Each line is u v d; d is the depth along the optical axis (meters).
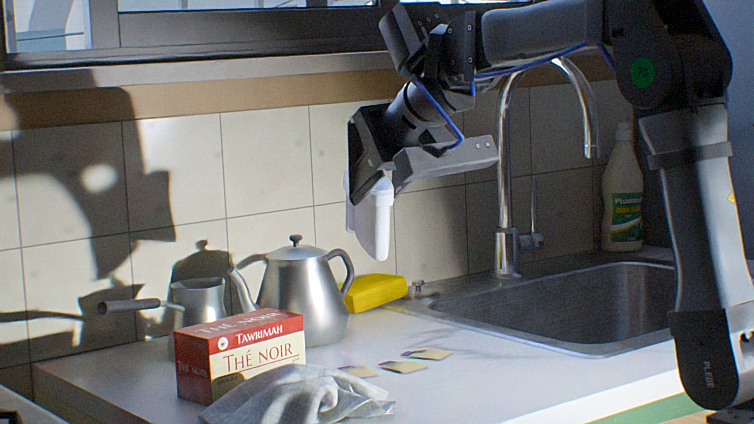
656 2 1.112
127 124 1.630
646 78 1.046
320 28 1.896
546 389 1.357
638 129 2.244
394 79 1.904
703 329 1.043
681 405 1.488
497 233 1.948
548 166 2.110
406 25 1.308
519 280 1.940
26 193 1.553
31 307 1.568
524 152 2.073
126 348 1.626
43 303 1.577
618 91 2.203
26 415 1.296
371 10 1.952
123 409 1.355
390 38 1.327
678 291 1.068
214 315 1.542
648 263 2.034
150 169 1.655
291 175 1.793
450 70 1.273
